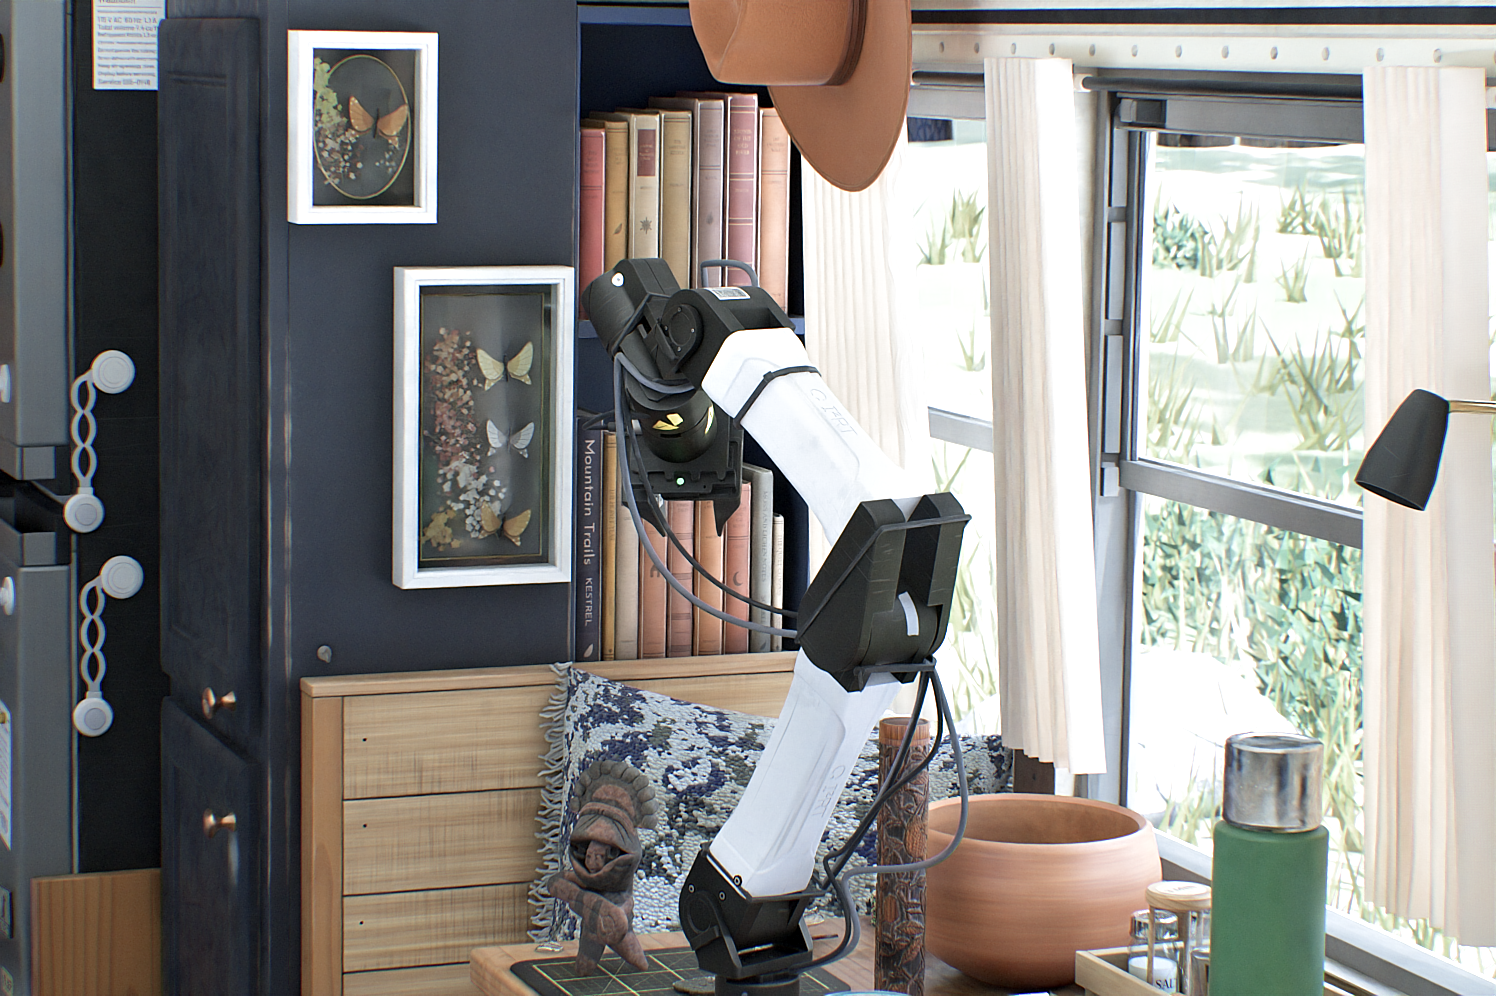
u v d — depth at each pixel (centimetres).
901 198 320.4
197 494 350.2
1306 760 240.6
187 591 355.8
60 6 362.7
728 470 265.1
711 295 251.8
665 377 253.5
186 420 353.8
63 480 368.7
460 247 331.9
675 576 345.6
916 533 244.6
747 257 344.5
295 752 331.8
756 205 345.1
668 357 252.4
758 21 311.3
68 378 367.8
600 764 282.5
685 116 340.8
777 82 318.5
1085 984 266.9
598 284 260.1
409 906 333.1
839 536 241.1
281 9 322.8
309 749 328.5
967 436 329.7
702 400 258.8
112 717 372.6
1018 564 300.2
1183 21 278.2
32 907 371.3
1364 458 226.8
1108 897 274.1
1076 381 290.9
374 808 330.7
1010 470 300.3
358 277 328.5
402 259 329.9
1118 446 300.9
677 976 280.9
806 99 330.2
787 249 346.7
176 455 357.9
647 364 257.2
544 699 335.8
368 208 324.6
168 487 359.0
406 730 330.9
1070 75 288.3
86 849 374.3
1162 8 281.6
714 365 250.7
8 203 366.0
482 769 334.3
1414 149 236.8
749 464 353.6
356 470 330.7
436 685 331.2
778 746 250.1
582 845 281.7
